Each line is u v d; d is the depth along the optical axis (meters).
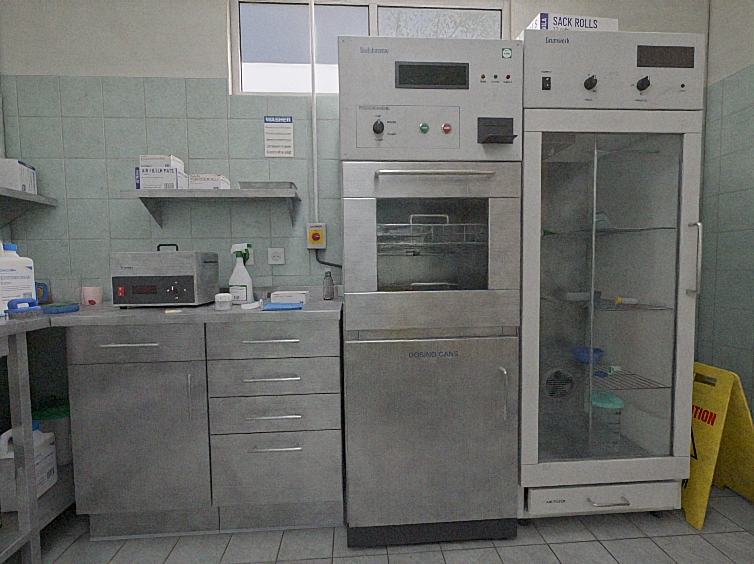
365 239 1.274
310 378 1.387
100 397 1.342
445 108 1.274
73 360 1.328
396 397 1.320
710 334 2.031
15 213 1.776
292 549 1.374
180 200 1.852
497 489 1.364
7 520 1.263
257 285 1.930
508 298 1.319
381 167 1.264
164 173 1.680
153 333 1.341
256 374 1.374
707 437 1.490
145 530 1.444
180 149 1.868
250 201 1.904
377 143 1.266
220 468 1.384
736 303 1.891
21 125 1.814
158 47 1.835
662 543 1.377
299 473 1.405
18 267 1.364
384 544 1.363
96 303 1.710
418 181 1.275
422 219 1.901
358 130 1.259
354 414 1.313
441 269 1.922
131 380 1.345
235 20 1.899
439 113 1.274
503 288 1.316
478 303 1.313
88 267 1.871
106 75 1.827
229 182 1.813
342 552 1.356
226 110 1.873
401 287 1.914
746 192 1.834
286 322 1.370
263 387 1.378
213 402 1.369
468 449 1.348
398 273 1.909
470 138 1.285
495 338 1.331
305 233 1.931
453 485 1.352
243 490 1.395
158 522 1.446
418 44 1.256
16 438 1.197
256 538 1.432
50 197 1.840
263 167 1.899
